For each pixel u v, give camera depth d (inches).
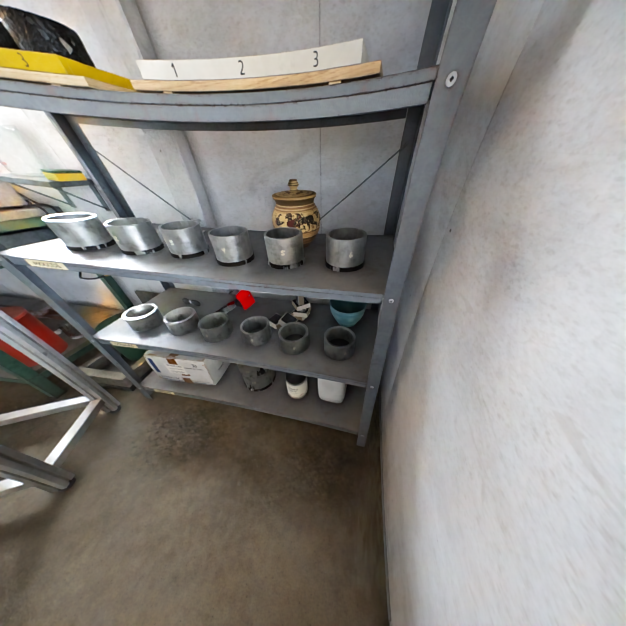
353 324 37.94
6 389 55.80
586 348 7.07
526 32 13.97
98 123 34.38
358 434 38.18
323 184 34.28
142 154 38.82
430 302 20.62
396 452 28.03
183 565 31.88
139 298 61.55
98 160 37.79
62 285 66.83
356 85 13.07
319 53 14.67
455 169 19.85
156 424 46.04
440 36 22.56
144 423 46.43
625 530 6.26
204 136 34.74
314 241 32.57
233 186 37.87
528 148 11.08
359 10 25.15
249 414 46.16
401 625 23.41
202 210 38.87
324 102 13.74
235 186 37.79
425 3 24.19
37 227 50.21
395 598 25.65
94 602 31.01
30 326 49.67
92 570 32.80
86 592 31.64
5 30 21.39
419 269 26.31
